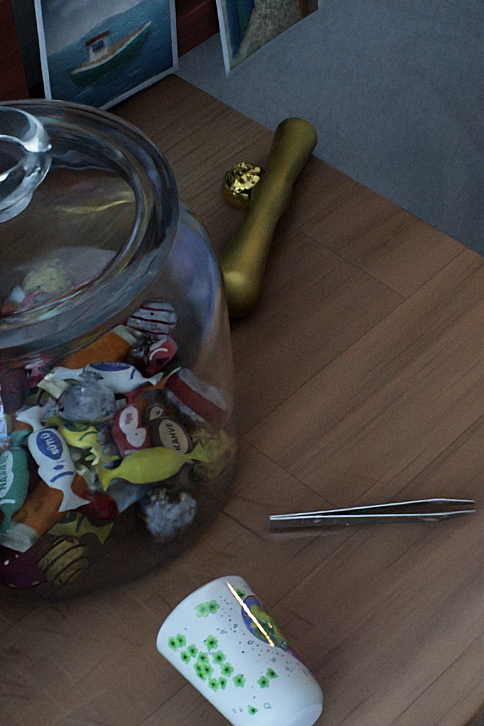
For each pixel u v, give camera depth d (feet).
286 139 2.791
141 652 2.188
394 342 2.547
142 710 2.124
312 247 2.707
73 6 2.725
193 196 2.816
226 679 2.016
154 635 2.205
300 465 2.392
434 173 4.161
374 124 3.813
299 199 2.793
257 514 2.336
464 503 2.309
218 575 2.267
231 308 2.560
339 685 2.130
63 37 2.747
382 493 2.346
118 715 2.121
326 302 2.617
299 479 2.374
